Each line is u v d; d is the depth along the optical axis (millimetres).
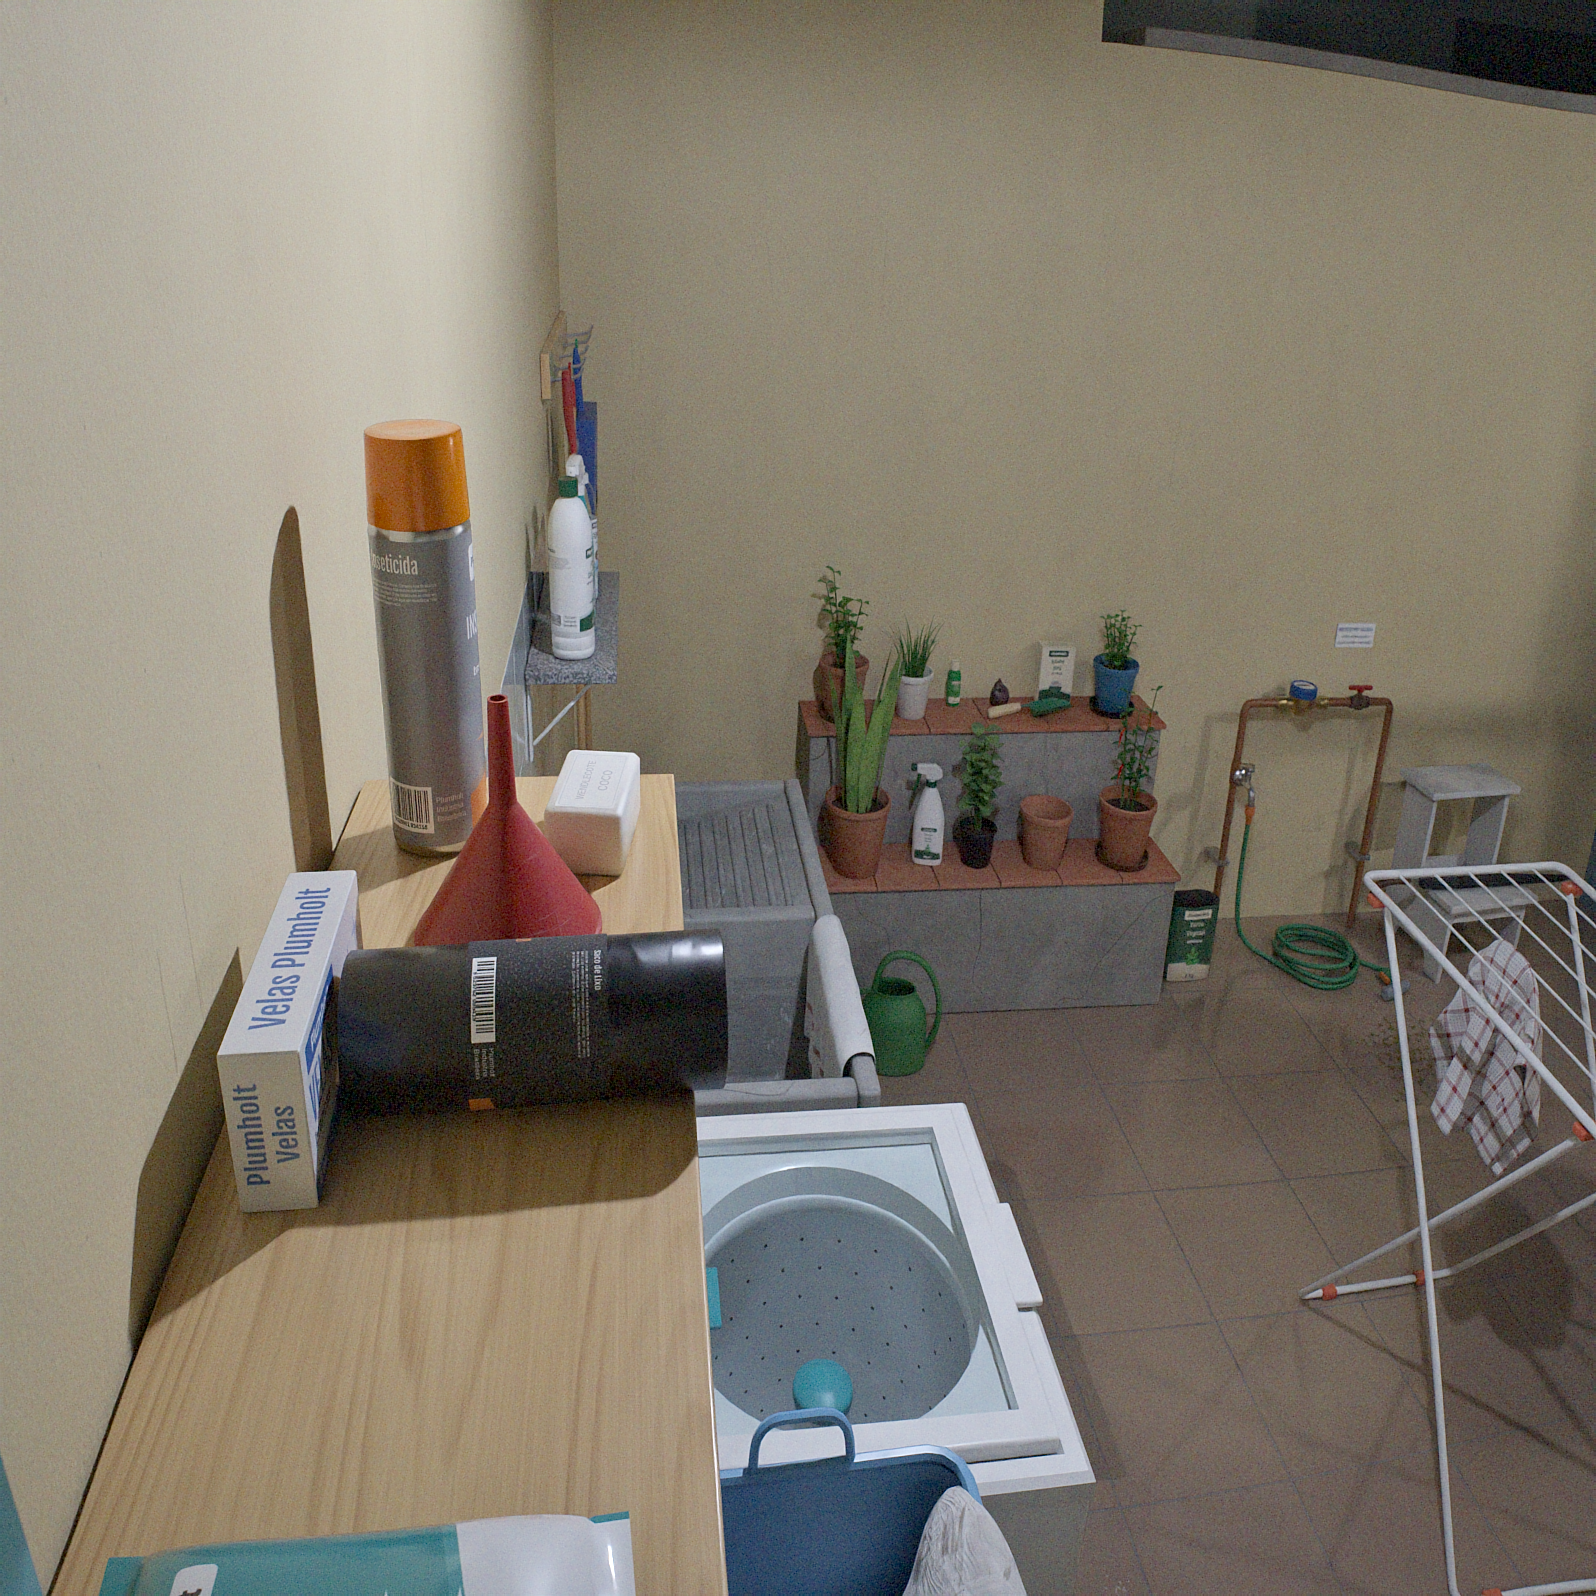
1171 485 3846
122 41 472
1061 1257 2996
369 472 744
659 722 3900
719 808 2925
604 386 3552
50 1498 394
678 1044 587
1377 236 3664
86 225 447
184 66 546
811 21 3308
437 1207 549
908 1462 1159
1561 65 5861
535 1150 582
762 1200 1790
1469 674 4188
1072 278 3608
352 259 907
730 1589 1168
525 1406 463
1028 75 3413
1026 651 3968
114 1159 470
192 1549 362
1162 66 3442
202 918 579
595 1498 432
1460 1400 2614
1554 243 3725
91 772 459
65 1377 414
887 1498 1172
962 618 3906
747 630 3836
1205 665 4058
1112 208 3556
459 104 1475
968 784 3733
